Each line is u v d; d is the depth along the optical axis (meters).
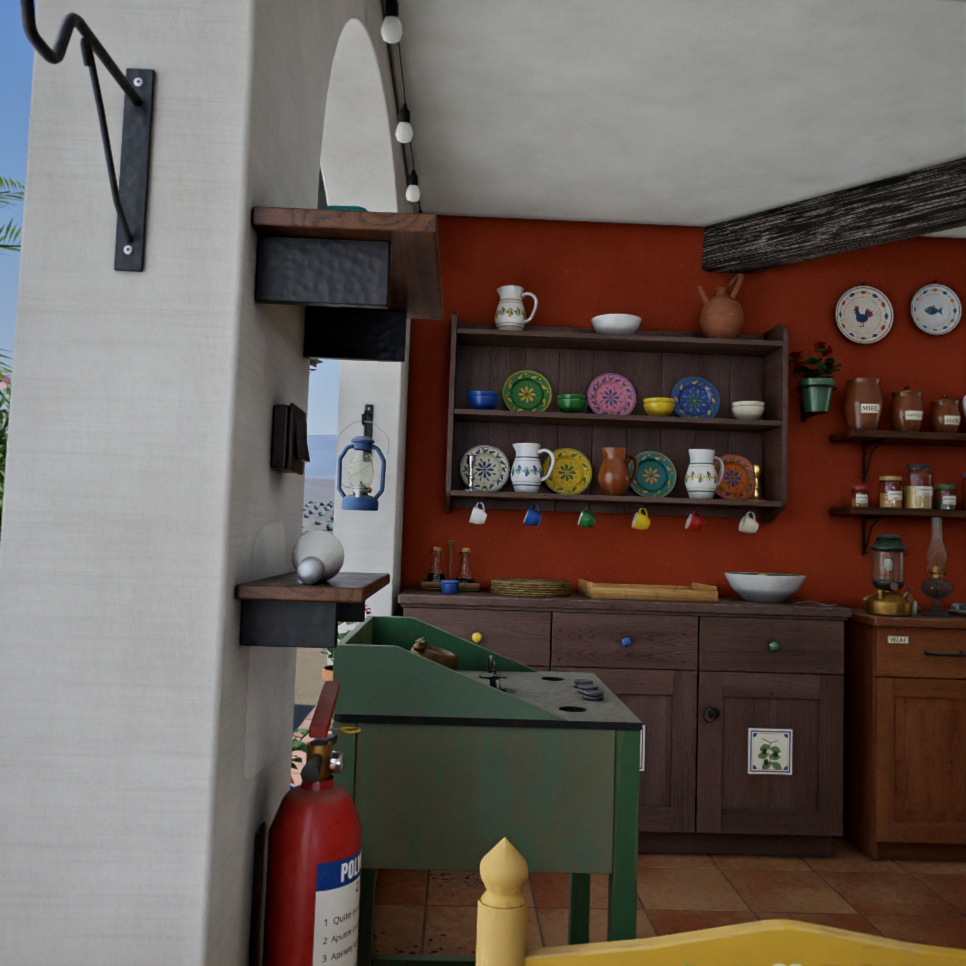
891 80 2.392
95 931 0.803
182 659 0.821
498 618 2.985
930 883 2.812
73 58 0.855
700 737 2.981
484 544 3.432
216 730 0.820
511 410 3.409
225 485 0.834
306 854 0.955
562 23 2.178
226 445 0.836
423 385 3.464
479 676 1.782
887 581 3.118
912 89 2.435
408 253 0.944
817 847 3.020
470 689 1.371
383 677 1.368
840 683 3.009
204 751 0.816
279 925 0.957
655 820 2.959
